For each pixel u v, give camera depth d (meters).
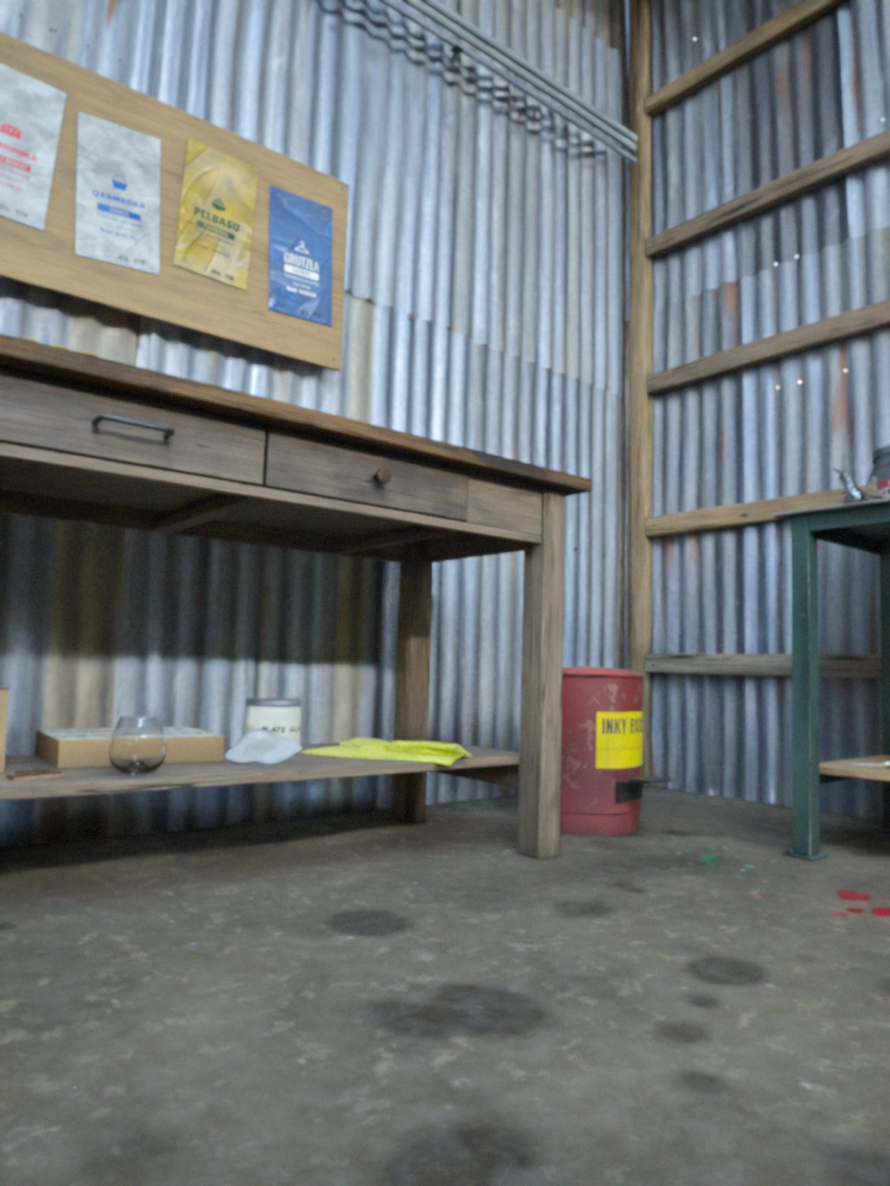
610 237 3.135
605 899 1.462
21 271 1.708
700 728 2.822
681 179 3.066
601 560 2.980
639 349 3.074
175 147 1.941
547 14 2.962
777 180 2.664
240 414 1.351
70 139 1.783
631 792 2.070
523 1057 0.852
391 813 2.265
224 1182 0.624
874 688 2.368
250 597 2.088
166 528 1.748
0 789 1.167
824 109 2.612
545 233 2.886
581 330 2.989
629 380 3.179
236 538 1.908
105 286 1.821
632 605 3.010
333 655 2.248
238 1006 0.958
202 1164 0.646
